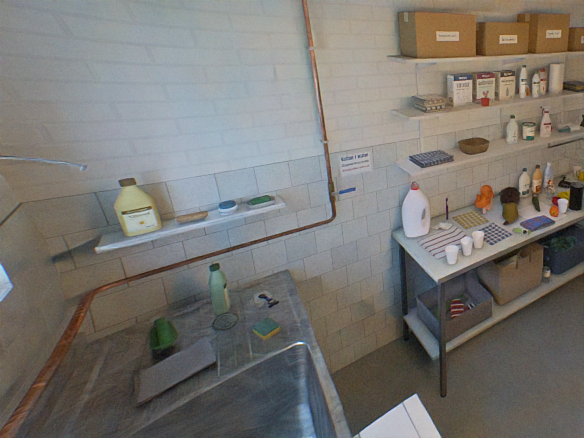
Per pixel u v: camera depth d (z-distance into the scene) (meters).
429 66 2.269
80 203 1.728
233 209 1.906
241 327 1.832
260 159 2.015
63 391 1.683
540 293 3.049
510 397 2.474
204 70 1.795
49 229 1.721
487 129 2.895
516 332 2.963
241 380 1.631
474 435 2.265
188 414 1.564
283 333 1.788
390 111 2.376
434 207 2.780
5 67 1.582
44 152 1.657
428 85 2.491
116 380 1.683
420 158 2.433
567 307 3.229
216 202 1.952
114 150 1.725
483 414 2.373
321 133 2.162
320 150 2.183
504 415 2.370
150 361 1.729
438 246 2.420
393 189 2.531
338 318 2.542
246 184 2.005
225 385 1.603
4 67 1.581
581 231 3.521
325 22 2.030
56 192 1.699
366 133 2.320
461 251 2.382
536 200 2.974
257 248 2.122
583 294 3.386
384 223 2.559
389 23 2.234
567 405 2.440
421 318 2.750
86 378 1.711
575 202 2.889
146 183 1.799
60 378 1.661
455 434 2.269
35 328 1.593
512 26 2.467
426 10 2.352
